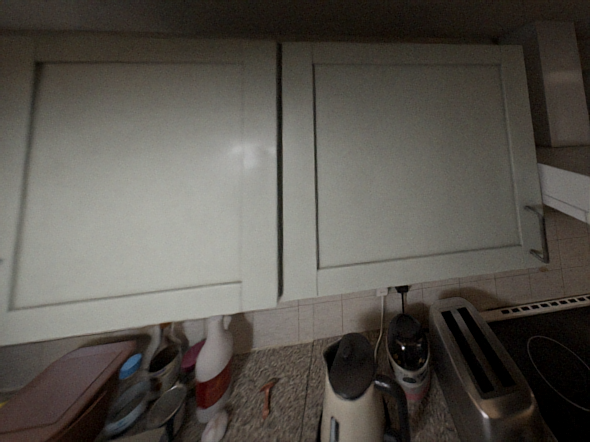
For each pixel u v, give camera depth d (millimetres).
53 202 326
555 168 407
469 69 448
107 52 352
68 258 321
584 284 750
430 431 441
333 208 384
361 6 538
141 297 322
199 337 590
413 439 431
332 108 403
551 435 435
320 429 440
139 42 359
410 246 394
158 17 569
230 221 354
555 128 611
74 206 329
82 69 350
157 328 580
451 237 406
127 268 329
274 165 365
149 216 340
